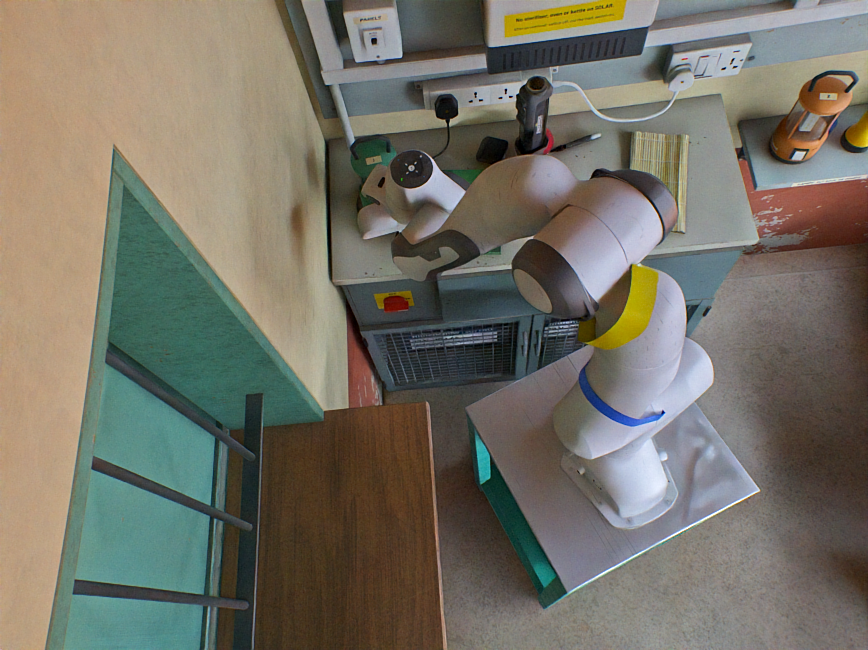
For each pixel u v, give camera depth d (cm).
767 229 233.5
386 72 150.8
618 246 88.4
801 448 223.4
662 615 208.8
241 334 101.5
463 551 218.5
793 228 234.2
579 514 141.6
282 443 142.3
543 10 129.0
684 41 153.9
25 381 50.5
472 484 225.7
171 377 114.8
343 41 146.3
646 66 159.3
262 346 106.2
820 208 224.2
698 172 164.5
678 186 162.3
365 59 143.2
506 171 96.0
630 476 134.2
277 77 133.8
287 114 138.6
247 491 118.6
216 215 91.7
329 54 145.5
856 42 159.5
